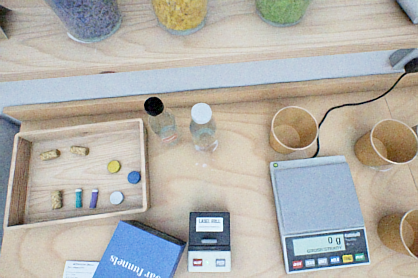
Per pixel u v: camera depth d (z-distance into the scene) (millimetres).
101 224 654
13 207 621
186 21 319
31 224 597
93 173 688
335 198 621
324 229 614
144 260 528
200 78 657
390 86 771
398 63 618
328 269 624
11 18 345
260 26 344
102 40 335
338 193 625
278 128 733
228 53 330
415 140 625
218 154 717
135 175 673
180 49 331
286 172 641
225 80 680
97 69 329
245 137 734
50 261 625
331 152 721
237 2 358
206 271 566
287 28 343
